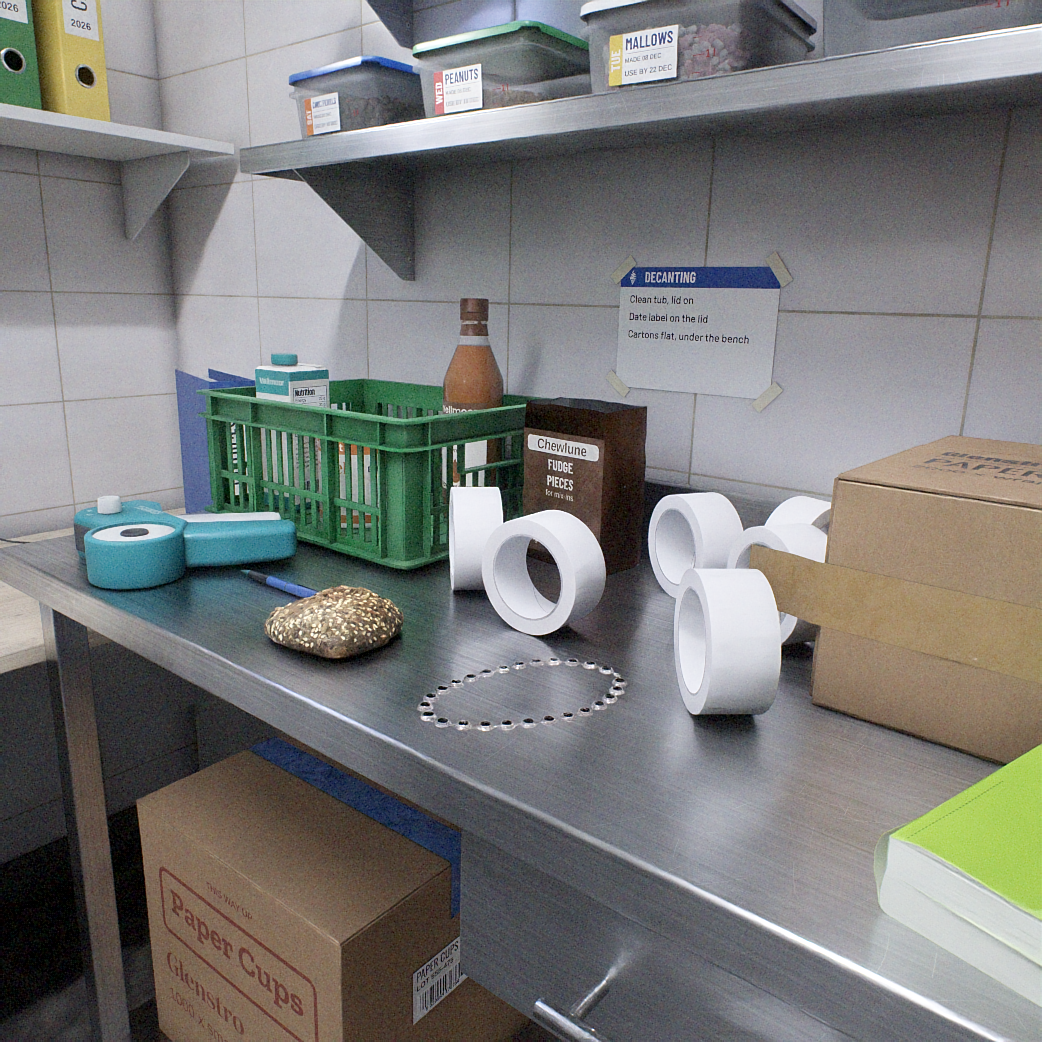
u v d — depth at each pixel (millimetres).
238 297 1608
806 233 929
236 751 1841
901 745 597
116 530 913
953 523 563
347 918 902
